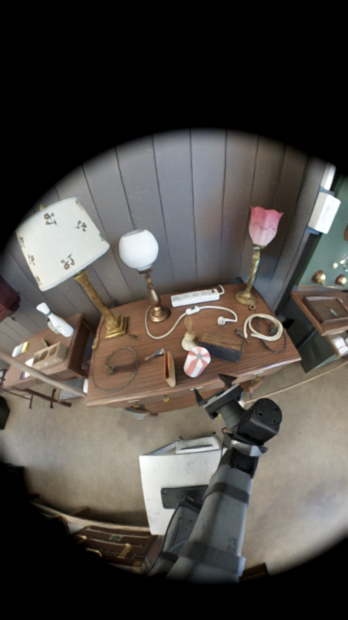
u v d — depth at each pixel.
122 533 0.427
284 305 0.646
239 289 0.765
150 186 0.328
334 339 0.921
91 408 1.161
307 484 0.808
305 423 1.096
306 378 1.320
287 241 0.669
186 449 0.784
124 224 0.441
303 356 1.340
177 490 0.325
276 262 0.813
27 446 0.810
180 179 0.330
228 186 0.382
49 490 0.631
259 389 1.281
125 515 0.687
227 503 0.118
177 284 0.841
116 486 0.821
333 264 0.410
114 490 0.798
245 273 0.869
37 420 1.004
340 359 1.428
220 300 0.712
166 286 0.832
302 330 1.278
